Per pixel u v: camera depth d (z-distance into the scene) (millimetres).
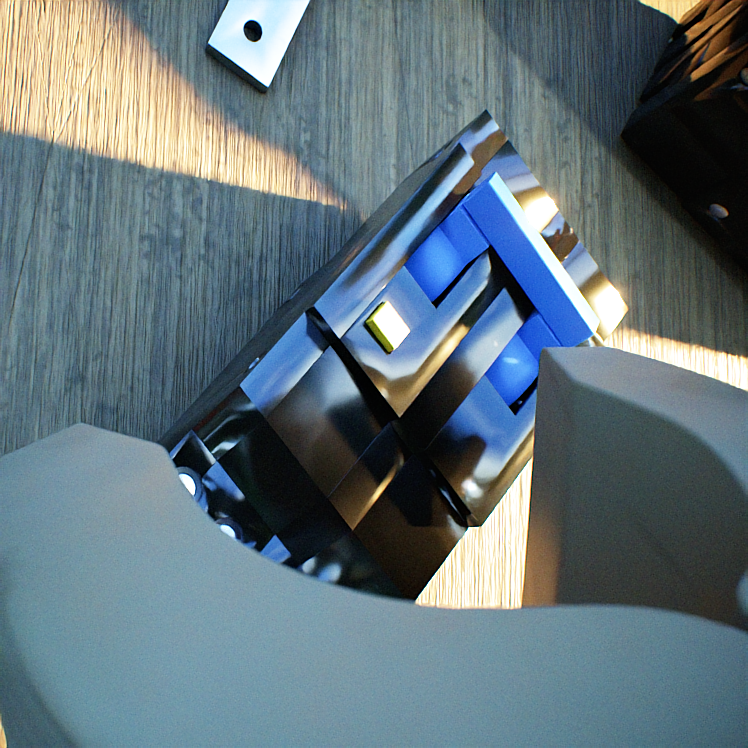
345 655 79
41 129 238
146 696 76
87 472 119
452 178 194
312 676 77
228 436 186
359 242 205
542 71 287
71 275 237
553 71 288
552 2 291
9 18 239
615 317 209
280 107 259
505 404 192
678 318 292
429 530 188
